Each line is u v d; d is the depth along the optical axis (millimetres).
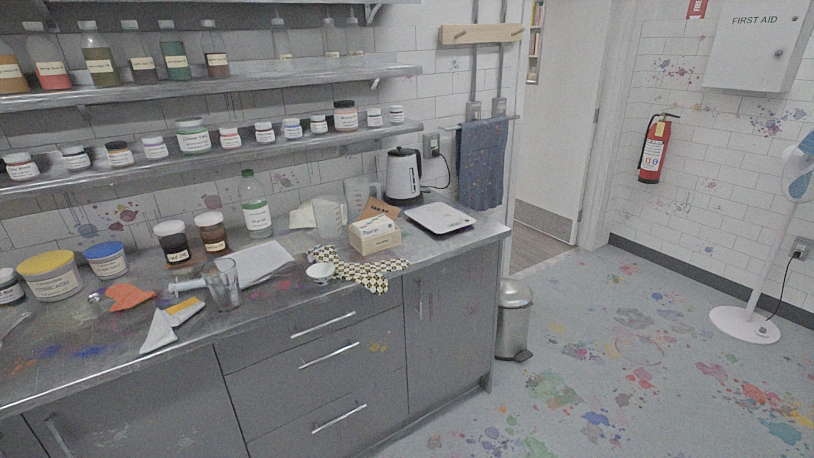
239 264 1324
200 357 1071
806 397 1870
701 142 2498
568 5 2694
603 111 2746
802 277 2249
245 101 1451
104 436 1009
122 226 1384
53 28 1121
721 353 2134
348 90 1640
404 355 1506
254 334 1133
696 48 2392
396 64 1611
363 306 1312
